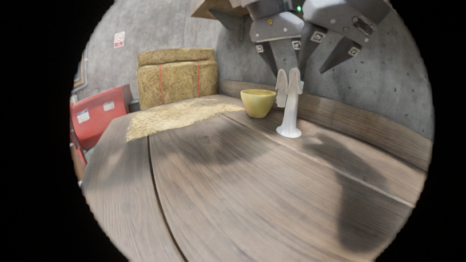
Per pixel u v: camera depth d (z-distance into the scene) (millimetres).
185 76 565
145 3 591
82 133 330
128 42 695
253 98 326
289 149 232
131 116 358
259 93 413
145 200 102
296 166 187
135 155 173
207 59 645
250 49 495
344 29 86
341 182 146
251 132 290
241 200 131
